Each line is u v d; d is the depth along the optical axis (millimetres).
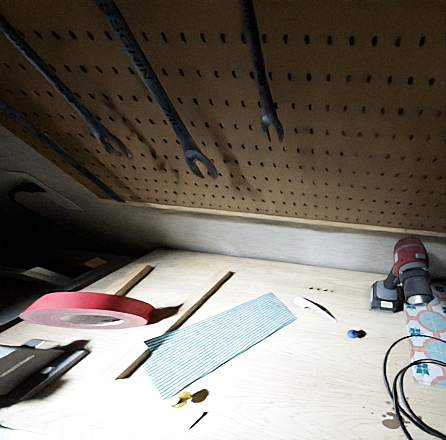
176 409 277
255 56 162
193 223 470
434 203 295
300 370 329
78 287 490
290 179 314
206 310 423
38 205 500
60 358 317
